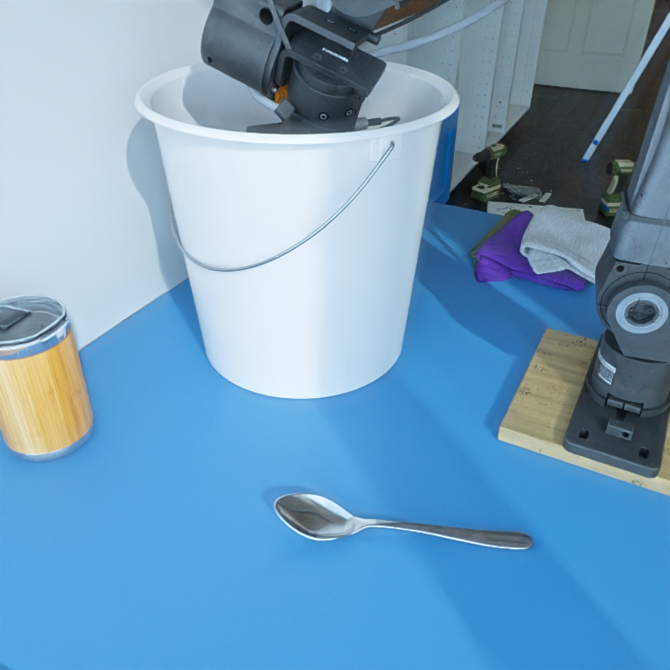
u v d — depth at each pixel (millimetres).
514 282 841
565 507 536
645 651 437
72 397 560
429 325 757
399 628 447
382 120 589
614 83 4709
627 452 552
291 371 622
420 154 546
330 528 513
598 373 603
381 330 631
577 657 433
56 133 615
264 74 529
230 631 445
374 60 529
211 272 587
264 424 615
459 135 3359
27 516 525
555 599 467
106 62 645
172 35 714
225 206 531
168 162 557
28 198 606
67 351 543
